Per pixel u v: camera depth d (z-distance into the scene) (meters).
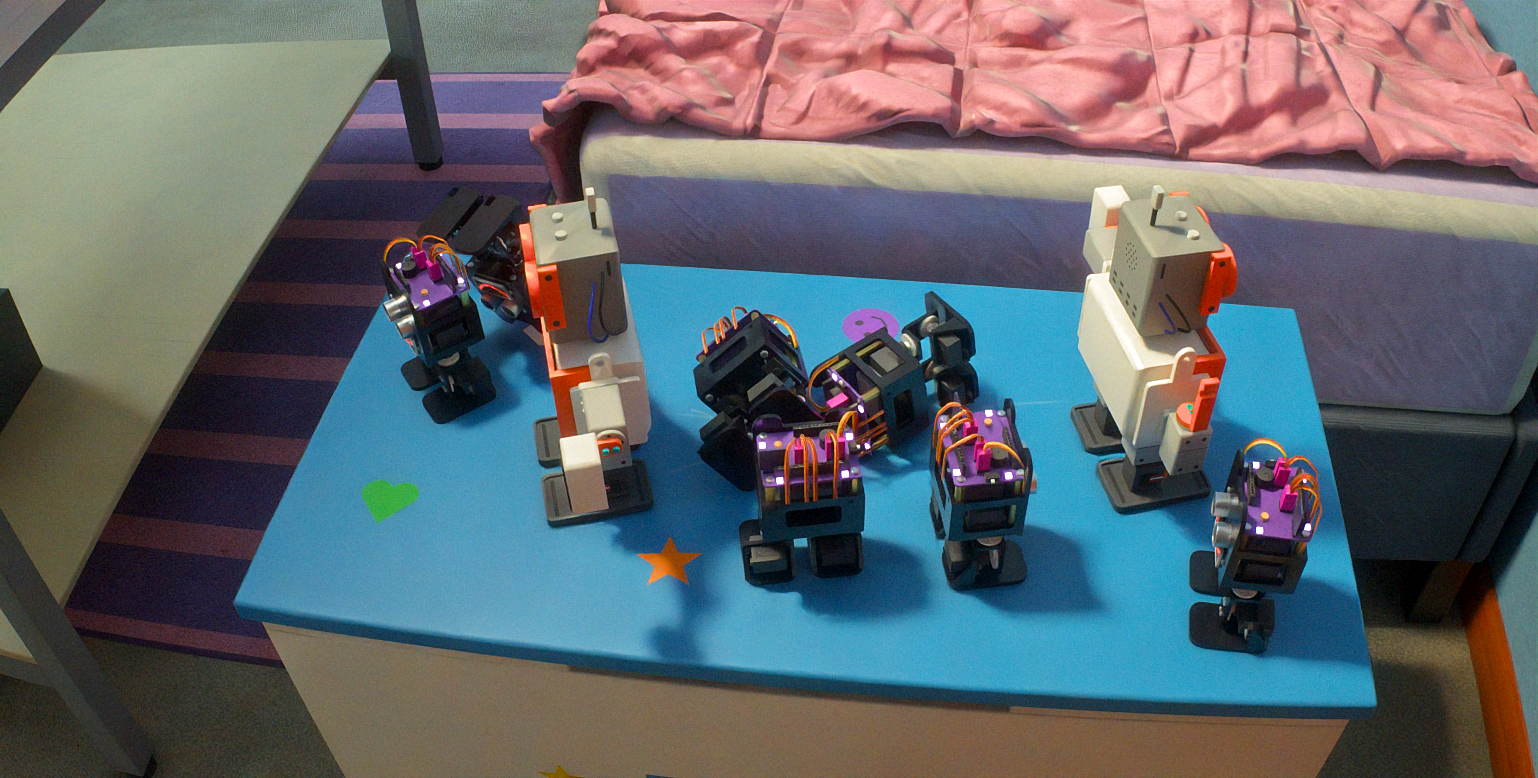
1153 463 0.911
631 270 1.137
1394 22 1.240
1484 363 1.142
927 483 0.947
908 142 1.103
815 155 1.107
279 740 1.321
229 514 1.562
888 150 1.101
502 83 2.318
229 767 1.293
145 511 1.565
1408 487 1.238
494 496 0.945
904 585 0.878
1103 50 1.155
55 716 1.326
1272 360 1.035
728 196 1.133
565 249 0.807
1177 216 0.817
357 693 0.950
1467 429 1.180
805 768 0.931
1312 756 0.855
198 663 1.394
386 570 0.894
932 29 1.219
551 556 0.903
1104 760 0.880
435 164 2.111
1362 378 1.176
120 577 1.483
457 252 1.947
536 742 0.958
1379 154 1.055
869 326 1.074
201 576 1.487
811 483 0.813
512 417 1.005
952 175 1.095
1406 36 1.232
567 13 2.520
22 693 1.346
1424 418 1.188
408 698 0.943
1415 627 1.393
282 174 1.716
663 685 0.878
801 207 1.131
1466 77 1.175
